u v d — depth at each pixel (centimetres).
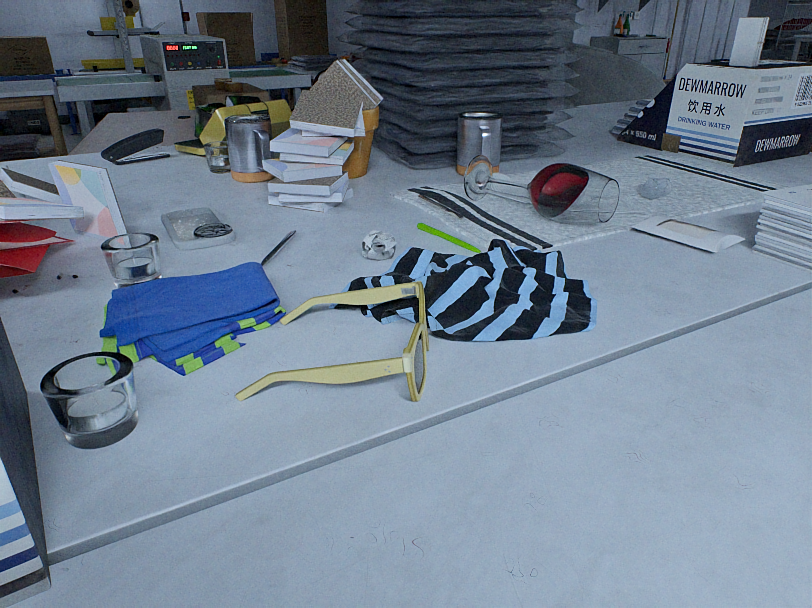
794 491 40.1
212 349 56.2
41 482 40.9
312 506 38.9
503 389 50.9
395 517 38.1
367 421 46.9
